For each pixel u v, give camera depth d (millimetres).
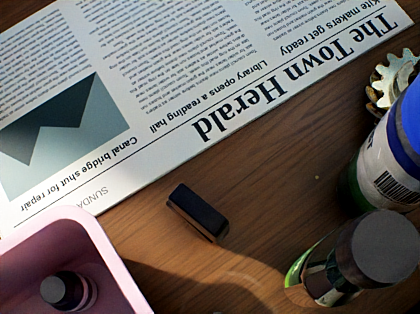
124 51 393
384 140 240
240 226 353
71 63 392
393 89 335
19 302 338
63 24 403
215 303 338
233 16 399
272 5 401
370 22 394
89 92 383
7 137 375
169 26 398
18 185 364
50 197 360
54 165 367
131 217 357
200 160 368
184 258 347
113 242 352
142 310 263
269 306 336
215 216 282
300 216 353
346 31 392
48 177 365
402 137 219
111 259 271
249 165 365
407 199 260
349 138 369
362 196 300
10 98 385
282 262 344
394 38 392
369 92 348
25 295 339
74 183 363
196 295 340
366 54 388
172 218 356
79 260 345
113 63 390
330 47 388
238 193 360
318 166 363
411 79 344
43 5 413
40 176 365
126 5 406
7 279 307
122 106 379
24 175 366
